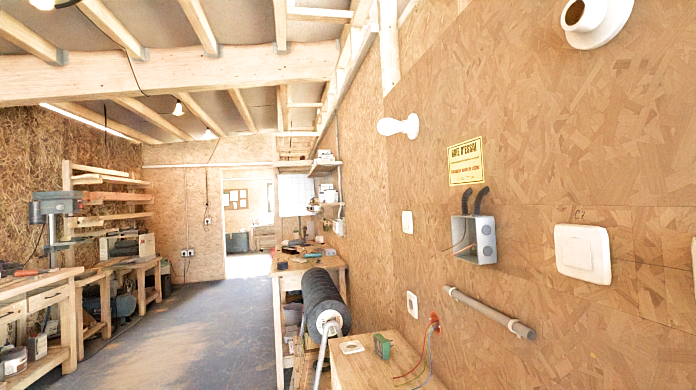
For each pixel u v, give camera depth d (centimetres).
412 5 118.6
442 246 86.4
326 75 290.9
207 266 550.5
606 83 40.4
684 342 33.6
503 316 60.5
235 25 243.3
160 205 538.6
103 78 252.2
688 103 32.3
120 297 361.4
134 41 242.6
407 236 112.0
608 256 40.8
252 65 277.2
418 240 102.5
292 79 286.5
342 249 256.8
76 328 278.8
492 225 63.4
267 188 925.3
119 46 232.8
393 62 133.1
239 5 221.0
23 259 290.9
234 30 249.6
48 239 296.4
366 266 176.4
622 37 38.2
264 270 610.7
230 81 272.7
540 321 53.2
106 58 253.2
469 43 69.3
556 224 49.0
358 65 168.2
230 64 273.3
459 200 76.6
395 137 119.2
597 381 43.6
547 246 50.9
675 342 34.4
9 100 239.0
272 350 278.4
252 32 256.7
